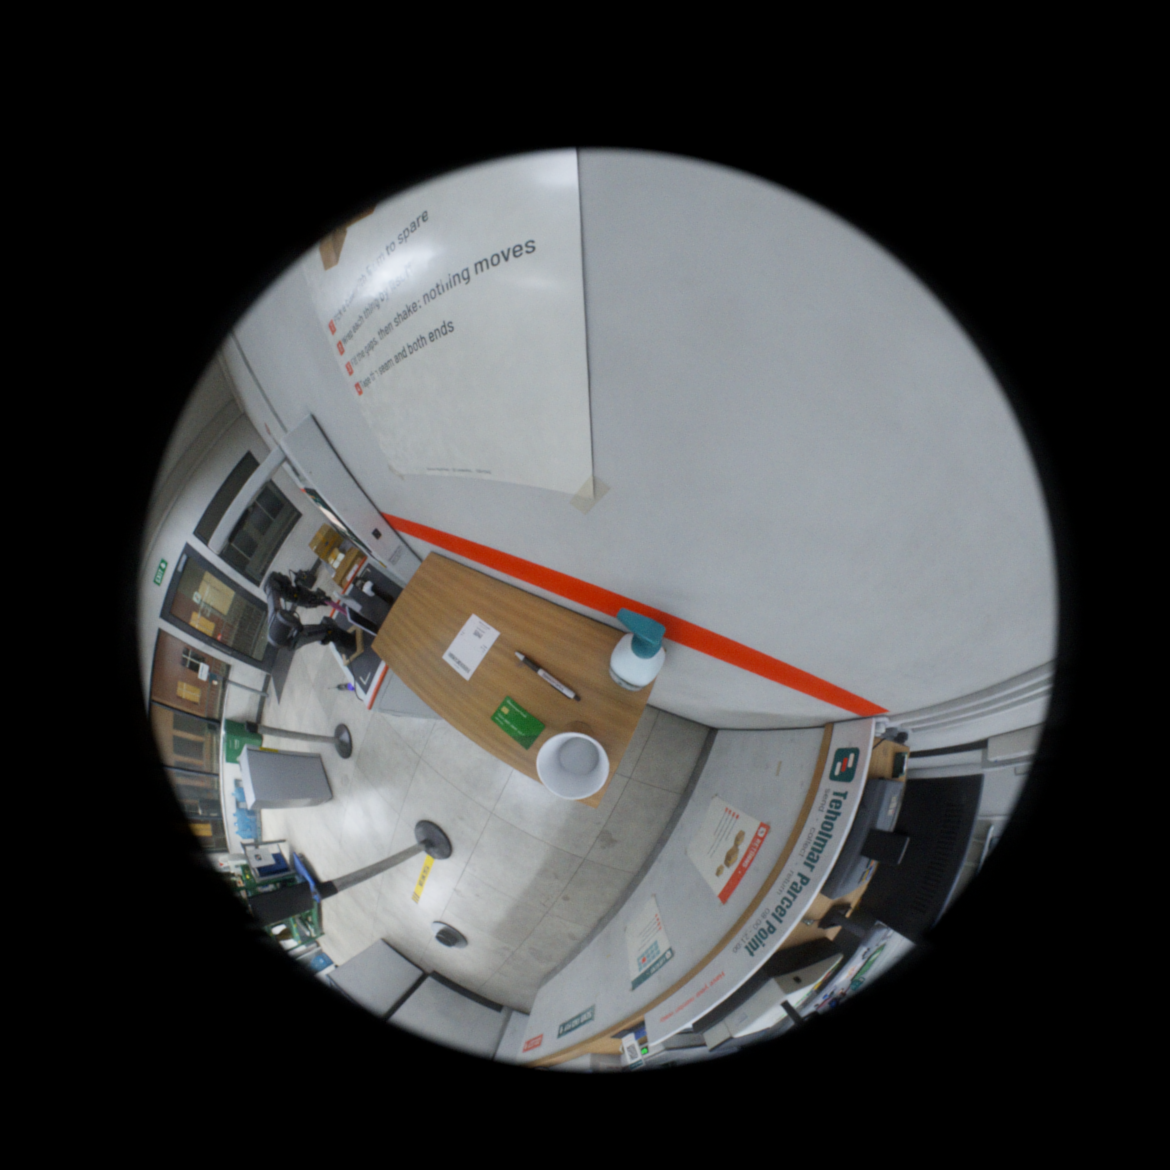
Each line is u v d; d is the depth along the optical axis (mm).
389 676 581
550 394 115
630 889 720
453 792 1027
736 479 122
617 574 284
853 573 116
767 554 157
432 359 91
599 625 434
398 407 140
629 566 260
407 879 605
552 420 135
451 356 90
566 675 397
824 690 276
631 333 67
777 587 178
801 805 329
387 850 701
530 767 330
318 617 1577
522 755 339
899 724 199
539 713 370
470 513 297
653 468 145
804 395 55
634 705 373
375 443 206
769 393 66
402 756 1092
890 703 189
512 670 402
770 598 194
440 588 480
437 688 385
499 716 366
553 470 179
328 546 1275
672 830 865
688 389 87
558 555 303
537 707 374
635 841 920
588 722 363
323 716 1118
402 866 661
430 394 126
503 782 1083
